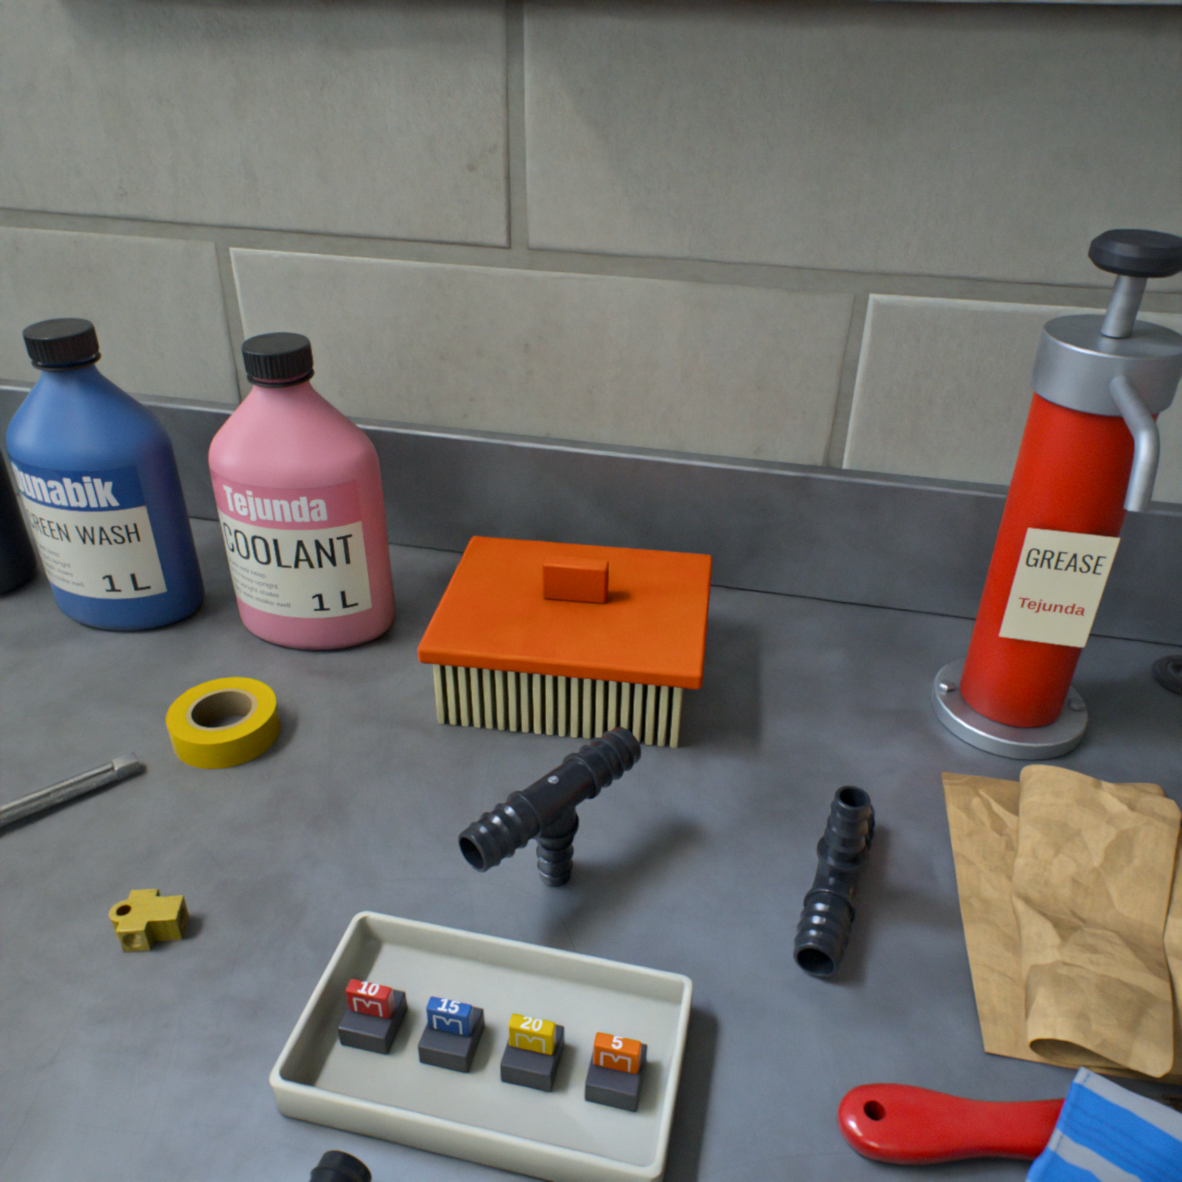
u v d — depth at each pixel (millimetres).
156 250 754
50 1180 402
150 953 490
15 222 771
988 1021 462
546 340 721
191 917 508
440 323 733
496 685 610
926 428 691
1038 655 588
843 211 633
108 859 539
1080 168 593
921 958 492
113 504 658
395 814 568
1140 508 446
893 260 641
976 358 660
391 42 643
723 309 682
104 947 493
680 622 619
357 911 512
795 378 695
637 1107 423
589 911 513
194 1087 434
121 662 684
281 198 712
